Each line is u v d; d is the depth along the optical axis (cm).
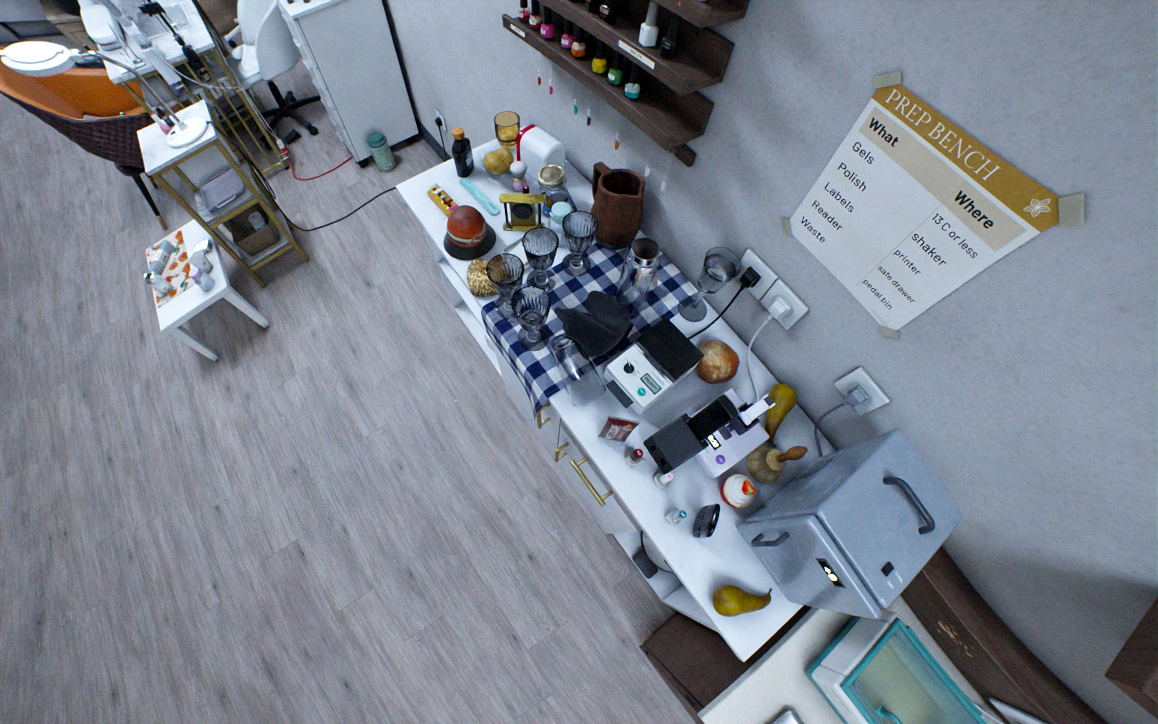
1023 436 49.0
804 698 72.2
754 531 73.5
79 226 212.2
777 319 82.9
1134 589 47.5
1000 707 67.1
